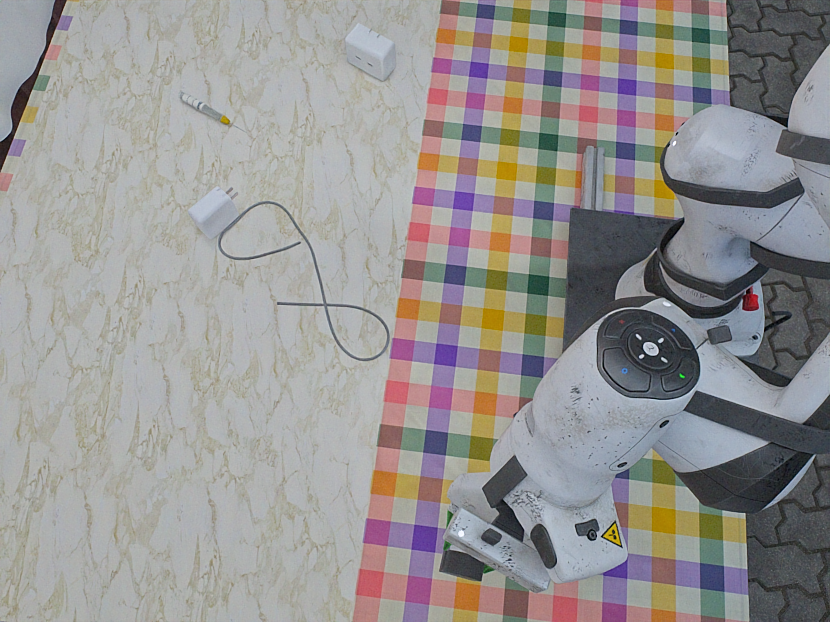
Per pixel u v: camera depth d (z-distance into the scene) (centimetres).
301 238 102.1
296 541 87.5
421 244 102.1
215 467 90.5
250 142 107.7
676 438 45.6
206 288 99.2
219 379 94.6
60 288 98.8
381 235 102.5
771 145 59.5
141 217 102.9
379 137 108.4
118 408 93.0
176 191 104.5
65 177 105.1
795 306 195.1
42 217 102.7
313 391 94.2
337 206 104.0
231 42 114.3
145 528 87.7
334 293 99.2
